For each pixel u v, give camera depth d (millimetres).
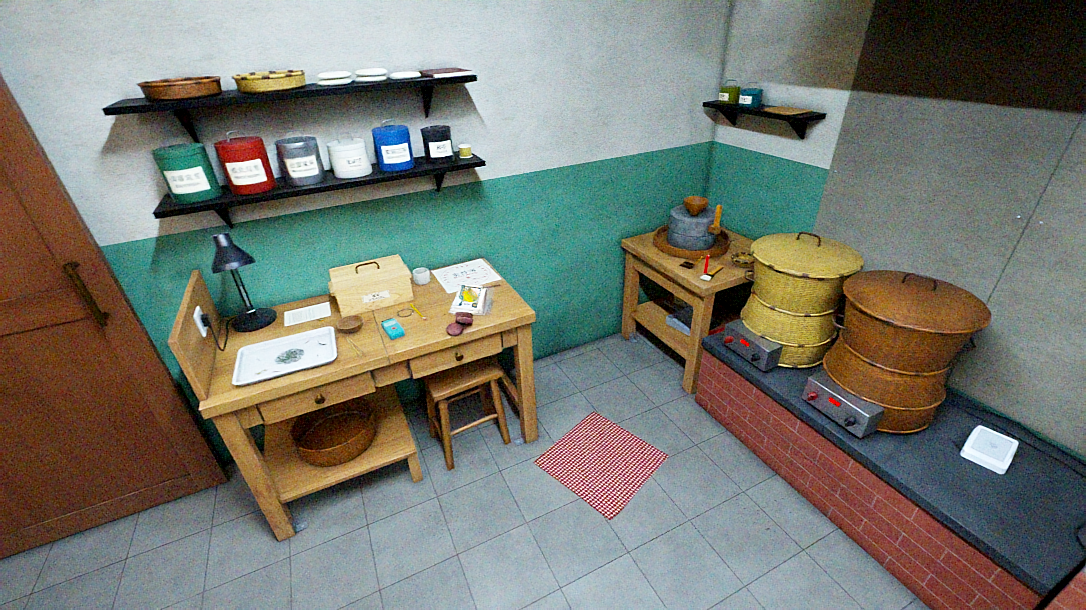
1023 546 1386
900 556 1689
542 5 2019
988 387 1826
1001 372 1776
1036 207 1571
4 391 1685
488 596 1734
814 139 2203
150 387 1884
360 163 1811
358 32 1779
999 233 1676
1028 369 1701
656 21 2275
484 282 2201
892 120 1887
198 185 1615
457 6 1882
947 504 1512
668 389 2649
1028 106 1526
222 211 1772
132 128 1623
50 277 1598
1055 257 1561
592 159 2462
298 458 2070
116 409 1874
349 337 1855
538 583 1766
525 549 1882
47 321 1642
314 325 1941
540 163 2344
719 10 2395
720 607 1670
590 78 2259
